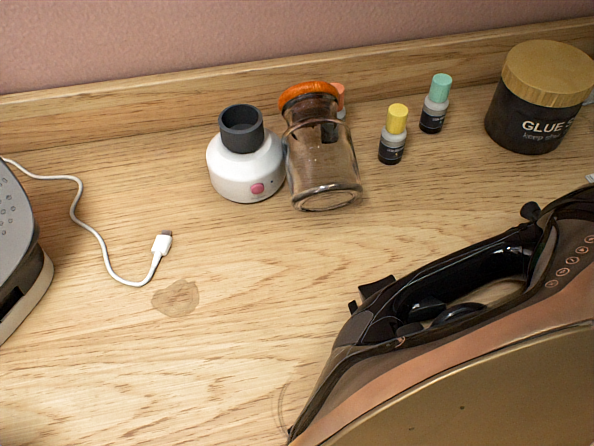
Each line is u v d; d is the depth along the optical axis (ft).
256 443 1.093
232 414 1.130
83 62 1.482
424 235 1.414
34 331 1.258
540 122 1.477
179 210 1.481
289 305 1.290
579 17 1.713
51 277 1.336
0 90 1.501
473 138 1.641
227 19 1.465
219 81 1.567
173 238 1.421
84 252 1.397
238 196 1.448
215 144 1.427
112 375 1.188
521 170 1.555
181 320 1.270
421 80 1.727
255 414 1.130
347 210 1.472
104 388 1.170
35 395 1.163
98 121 1.596
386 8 1.539
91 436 1.107
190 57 1.539
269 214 1.467
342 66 1.615
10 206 1.103
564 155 1.590
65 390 1.168
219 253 1.389
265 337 1.239
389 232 1.422
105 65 1.504
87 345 1.234
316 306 1.288
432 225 1.435
